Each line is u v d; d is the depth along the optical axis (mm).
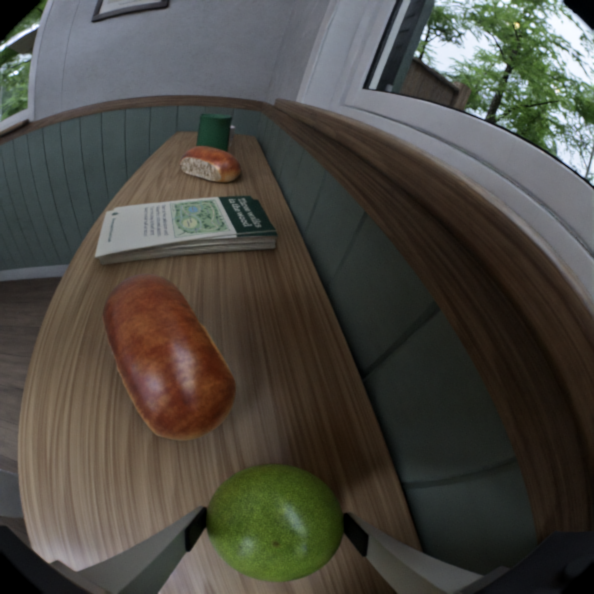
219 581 64
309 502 77
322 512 75
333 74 304
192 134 650
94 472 87
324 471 138
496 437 86
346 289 242
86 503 68
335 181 255
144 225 227
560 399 56
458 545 77
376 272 195
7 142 289
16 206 534
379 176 179
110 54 332
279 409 164
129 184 329
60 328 141
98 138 578
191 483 110
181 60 485
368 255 205
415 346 155
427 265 141
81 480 78
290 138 406
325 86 322
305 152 335
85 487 76
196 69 536
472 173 144
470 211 66
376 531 63
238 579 69
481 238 64
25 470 53
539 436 61
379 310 193
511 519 54
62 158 546
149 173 372
